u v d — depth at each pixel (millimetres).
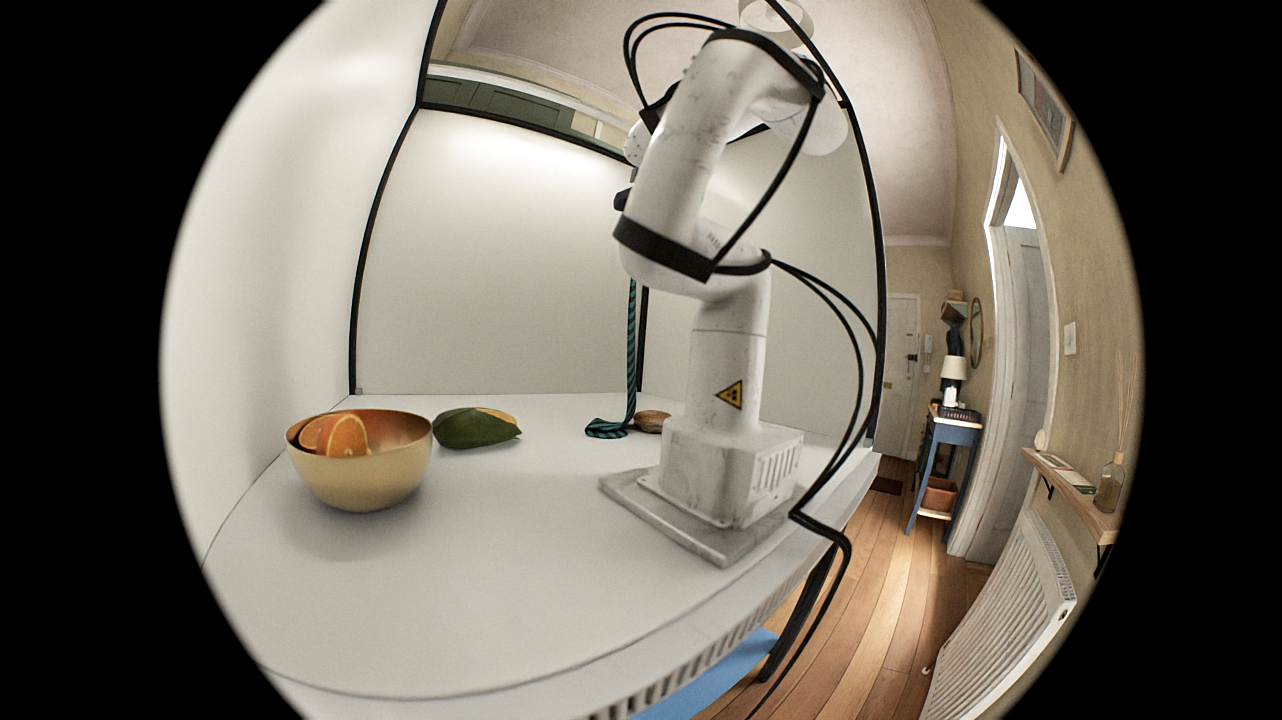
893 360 3077
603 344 1083
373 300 577
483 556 181
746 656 574
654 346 1135
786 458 277
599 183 986
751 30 121
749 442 265
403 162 540
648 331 1163
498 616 127
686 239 222
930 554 1066
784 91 159
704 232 236
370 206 491
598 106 1441
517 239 837
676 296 1049
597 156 960
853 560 1243
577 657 110
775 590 176
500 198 775
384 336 613
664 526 253
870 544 1359
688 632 139
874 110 1119
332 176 225
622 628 138
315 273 277
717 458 251
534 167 822
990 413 941
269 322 151
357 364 563
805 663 642
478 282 780
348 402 476
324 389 365
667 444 303
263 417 137
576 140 875
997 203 629
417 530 183
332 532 124
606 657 115
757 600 166
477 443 391
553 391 978
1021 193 790
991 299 993
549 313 941
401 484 192
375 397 575
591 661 111
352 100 155
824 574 550
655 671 107
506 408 690
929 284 2621
